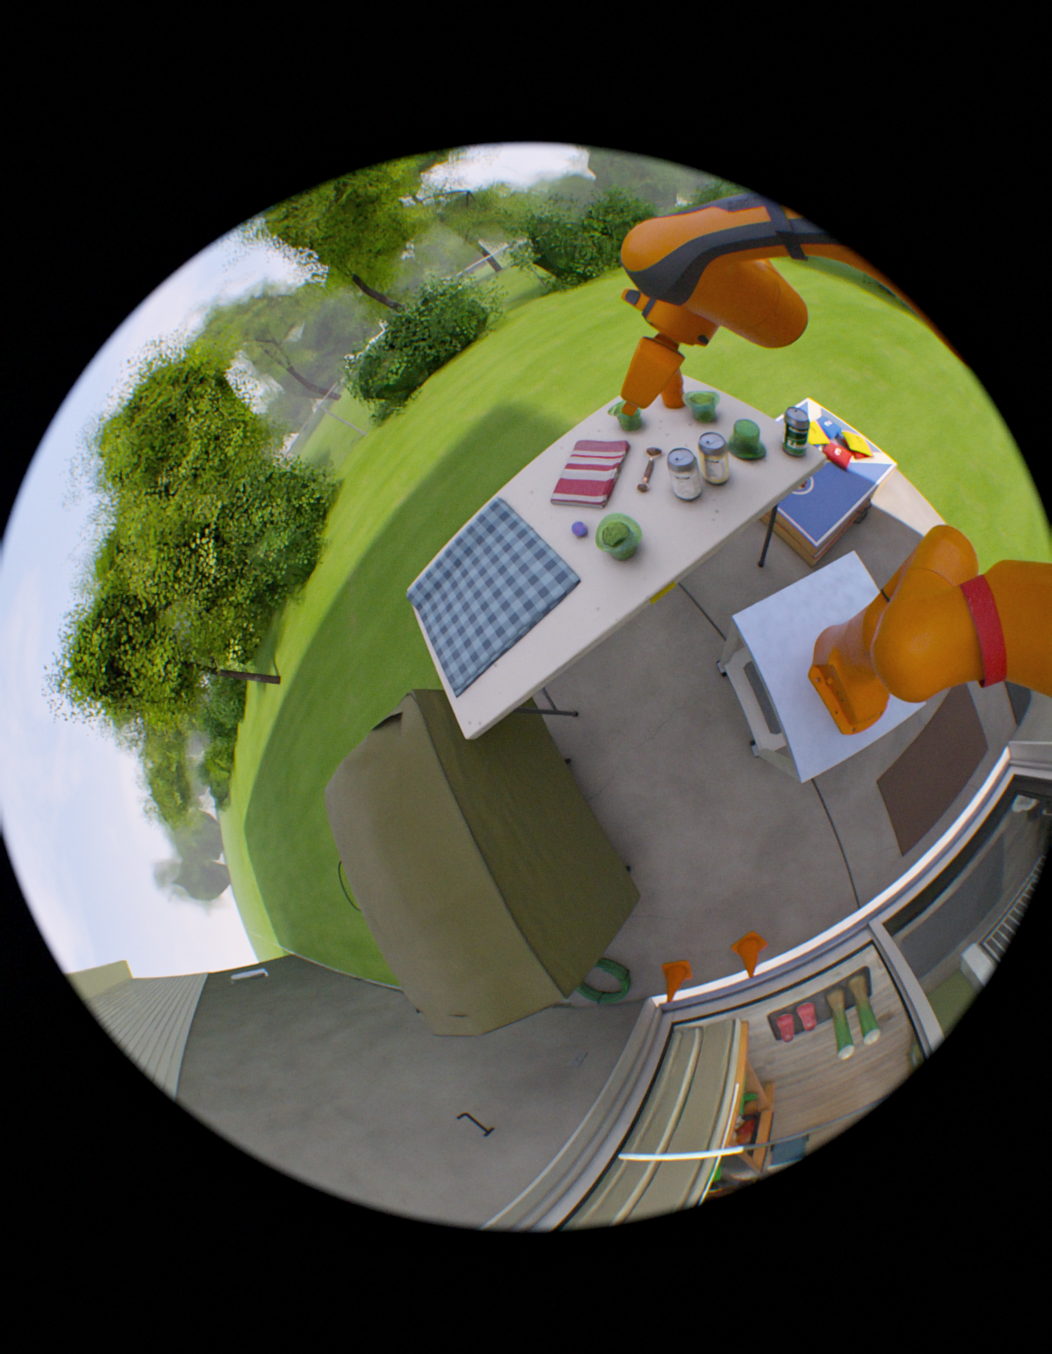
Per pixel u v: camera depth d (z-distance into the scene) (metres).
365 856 0.636
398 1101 0.467
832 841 0.768
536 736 1.182
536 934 0.615
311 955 3.743
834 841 0.762
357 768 0.725
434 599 0.940
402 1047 1.032
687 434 0.564
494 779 0.887
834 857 0.744
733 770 1.063
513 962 0.552
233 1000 1.392
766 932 0.829
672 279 0.066
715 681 1.143
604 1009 1.085
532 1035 1.032
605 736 1.371
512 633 0.766
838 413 0.718
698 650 1.191
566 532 0.725
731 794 1.053
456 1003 0.469
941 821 0.409
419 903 0.591
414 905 0.585
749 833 0.984
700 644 1.188
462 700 0.841
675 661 1.240
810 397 0.808
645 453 0.614
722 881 1.002
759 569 1.057
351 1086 0.519
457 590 0.892
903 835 0.544
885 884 0.540
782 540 0.993
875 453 0.535
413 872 0.626
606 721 1.376
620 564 0.645
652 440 0.615
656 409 0.608
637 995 1.055
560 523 0.736
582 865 0.899
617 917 0.819
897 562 0.647
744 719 1.063
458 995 0.482
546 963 0.564
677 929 1.054
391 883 0.602
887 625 0.169
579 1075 0.607
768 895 0.875
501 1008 0.479
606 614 0.653
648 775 1.249
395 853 0.640
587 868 0.903
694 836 1.106
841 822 0.761
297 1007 1.601
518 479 0.831
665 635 1.271
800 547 0.903
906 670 0.146
